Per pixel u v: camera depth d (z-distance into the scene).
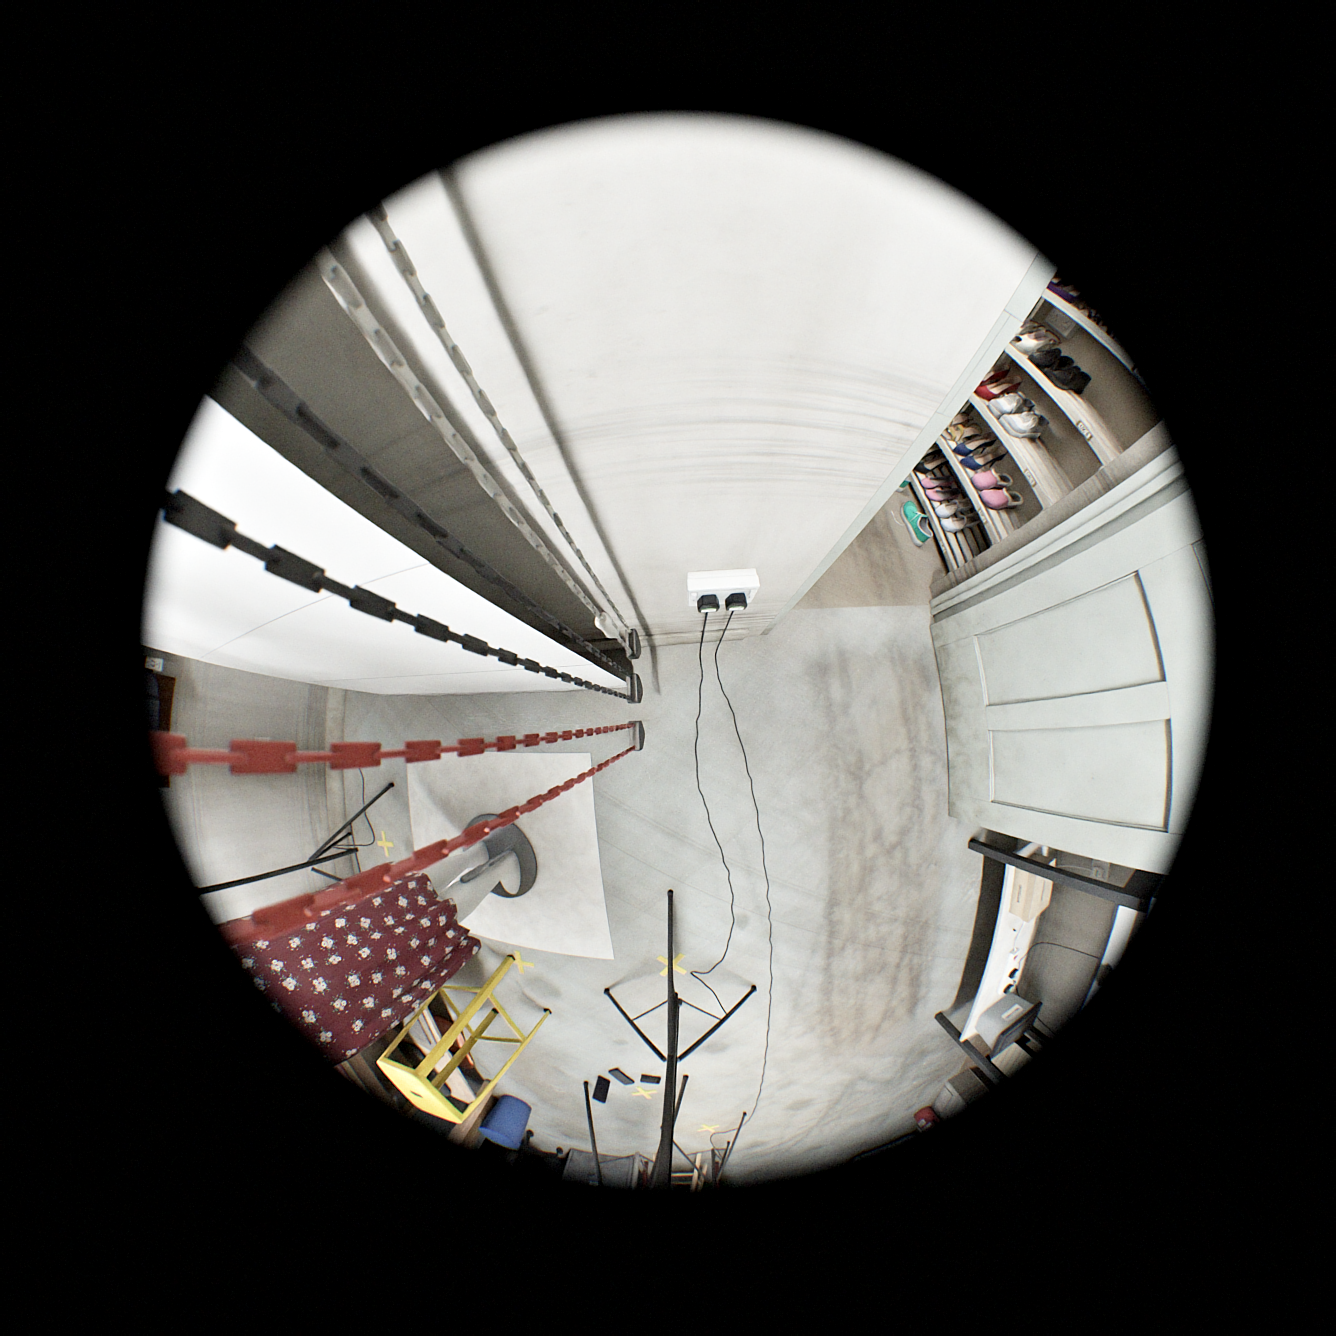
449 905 0.456
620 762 0.980
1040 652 0.524
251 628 0.176
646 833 0.917
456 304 0.093
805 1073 0.531
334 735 0.959
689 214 0.066
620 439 0.254
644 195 0.053
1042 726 0.497
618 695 0.484
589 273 0.100
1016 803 0.551
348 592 0.062
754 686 1.026
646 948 0.799
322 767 0.851
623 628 0.880
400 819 0.922
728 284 0.114
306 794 0.716
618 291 0.116
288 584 0.135
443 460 0.228
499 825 0.132
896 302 0.100
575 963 0.777
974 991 0.540
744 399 0.214
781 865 0.867
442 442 0.206
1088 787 0.310
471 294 0.090
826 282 0.101
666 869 0.882
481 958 0.762
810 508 0.374
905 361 0.147
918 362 0.143
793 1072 0.543
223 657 0.236
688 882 0.867
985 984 0.414
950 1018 0.508
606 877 0.878
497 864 0.786
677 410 0.226
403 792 0.955
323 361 0.073
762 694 1.018
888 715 0.975
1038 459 0.526
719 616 0.830
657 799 0.945
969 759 0.791
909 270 0.072
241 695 0.467
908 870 0.815
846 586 1.106
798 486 0.331
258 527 0.071
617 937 0.813
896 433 0.228
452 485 0.265
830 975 0.718
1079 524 0.347
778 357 0.170
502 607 0.637
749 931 0.805
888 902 0.787
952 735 0.897
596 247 0.083
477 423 0.200
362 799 0.940
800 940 0.779
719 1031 0.666
